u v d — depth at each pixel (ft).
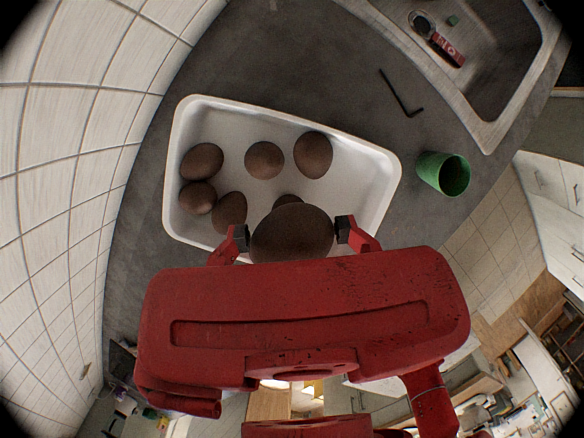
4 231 0.380
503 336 6.296
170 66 0.863
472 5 0.873
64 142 0.546
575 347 4.394
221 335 0.337
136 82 0.734
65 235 0.824
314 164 0.961
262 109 0.900
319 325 0.342
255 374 0.312
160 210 1.312
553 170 2.116
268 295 0.381
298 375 0.286
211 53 0.916
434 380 1.568
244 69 0.957
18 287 0.520
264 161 0.924
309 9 0.796
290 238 0.513
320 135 0.935
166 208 1.121
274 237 0.527
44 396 0.828
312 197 1.227
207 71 0.960
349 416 0.262
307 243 0.515
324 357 0.262
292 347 0.318
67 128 0.523
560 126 1.834
